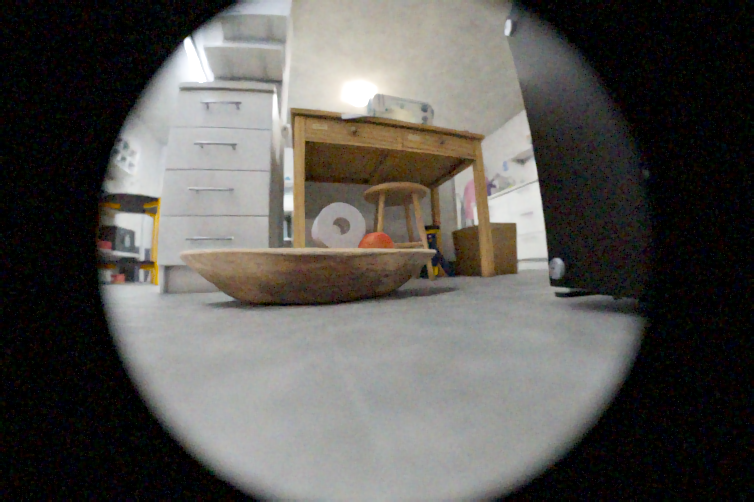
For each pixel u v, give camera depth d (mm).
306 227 1540
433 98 2794
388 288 524
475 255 1439
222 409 96
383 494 55
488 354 155
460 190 4408
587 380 101
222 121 898
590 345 146
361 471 64
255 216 902
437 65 2279
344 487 57
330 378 132
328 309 387
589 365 117
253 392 114
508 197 2703
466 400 101
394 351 174
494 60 2185
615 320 194
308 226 1545
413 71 2361
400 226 1728
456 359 152
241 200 893
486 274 1196
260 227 903
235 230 876
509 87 2568
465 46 2034
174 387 111
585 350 139
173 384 115
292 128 1097
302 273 429
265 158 934
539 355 143
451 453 69
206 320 307
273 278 424
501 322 241
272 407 101
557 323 214
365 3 1609
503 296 438
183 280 844
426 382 122
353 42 1981
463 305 366
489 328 222
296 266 424
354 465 66
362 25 1812
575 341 159
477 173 1245
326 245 519
